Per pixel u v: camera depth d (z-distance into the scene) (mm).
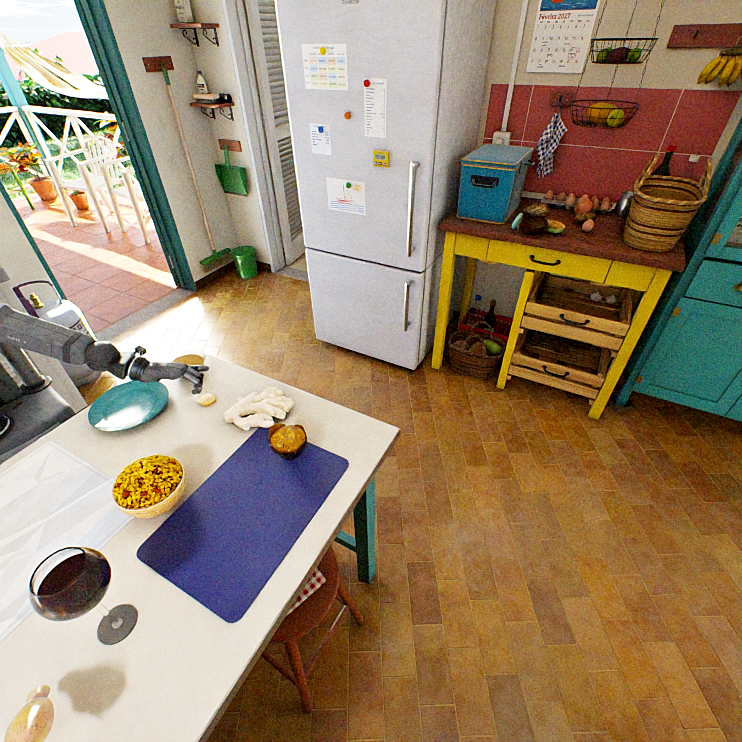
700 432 2037
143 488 813
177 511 869
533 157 2068
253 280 3365
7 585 760
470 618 1407
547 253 1762
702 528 1648
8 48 4258
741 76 1545
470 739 1168
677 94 1695
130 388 1159
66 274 3496
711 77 1577
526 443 2000
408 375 2406
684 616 1404
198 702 623
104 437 1038
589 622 1393
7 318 941
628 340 1805
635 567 1534
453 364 2410
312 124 1804
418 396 2266
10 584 761
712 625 1382
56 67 4374
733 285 1608
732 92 1618
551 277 2303
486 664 1304
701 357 1820
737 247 1546
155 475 833
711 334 1749
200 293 3207
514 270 2454
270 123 2894
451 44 1508
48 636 695
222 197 3200
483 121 2090
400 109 1594
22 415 1270
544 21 1761
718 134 1703
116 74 2358
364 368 2462
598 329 1845
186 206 2945
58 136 8620
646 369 1961
